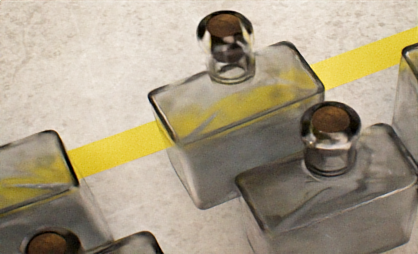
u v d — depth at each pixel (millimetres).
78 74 599
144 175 550
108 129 572
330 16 612
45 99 589
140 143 564
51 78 599
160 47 607
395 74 580
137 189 545
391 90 573
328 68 587
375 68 584
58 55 610
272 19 614
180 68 596
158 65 599
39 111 584
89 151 563
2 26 628
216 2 627
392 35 598
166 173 550
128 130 570
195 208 534
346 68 586
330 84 579
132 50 608
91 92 590
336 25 607
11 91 595
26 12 634
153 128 569
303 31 606
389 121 560
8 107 587
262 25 612
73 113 581
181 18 621
